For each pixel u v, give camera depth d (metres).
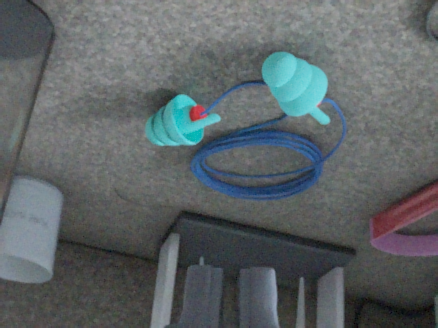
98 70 0.342
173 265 0.490
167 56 0.327
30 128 0.401
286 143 0.394
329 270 0.557
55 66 0.341
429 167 0.405
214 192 0.460
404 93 0.338
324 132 0.379
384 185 0.431
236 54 0.322
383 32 0.297
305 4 0.286
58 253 0.561
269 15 0.294
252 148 0.402
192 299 0.170
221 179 0.442
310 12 0.290
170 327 0.157
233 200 0.469
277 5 0.288
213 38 0.312
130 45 0.322
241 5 0.290
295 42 0.310
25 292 0.531
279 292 0.628
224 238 0.510
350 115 0.361
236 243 0.517
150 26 0.308
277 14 0.293
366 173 0.418
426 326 0.677
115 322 0.549
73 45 0.324
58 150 0.424
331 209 0.470
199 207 0.484
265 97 0.353
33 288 0.535
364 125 0.369
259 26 0.302
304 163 0.413
